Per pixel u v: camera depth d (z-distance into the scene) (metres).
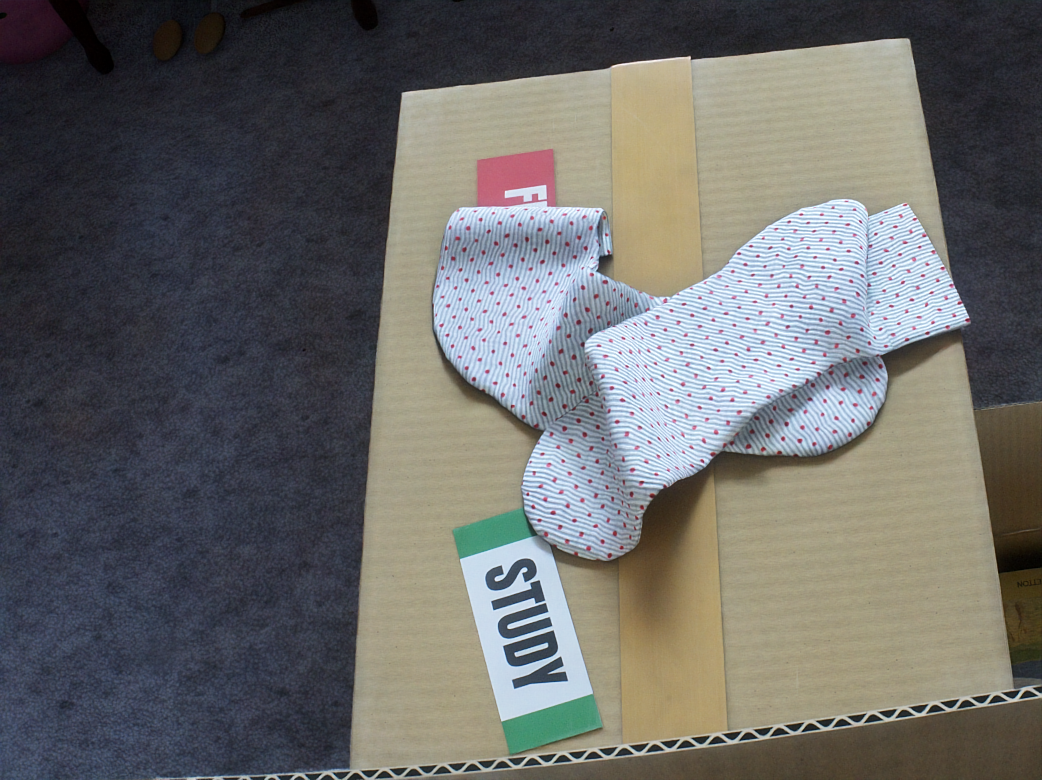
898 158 0.779
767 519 0.666
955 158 1.828
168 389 1.765
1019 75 1.895
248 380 1.760
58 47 2.163
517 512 0.682
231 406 1.740
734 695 0.618
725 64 0.834
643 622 0.641
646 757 0.326
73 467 1.712
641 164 0.796
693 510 0.672
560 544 0.667
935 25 1.964
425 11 2.101
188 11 2.174
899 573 0.642
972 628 0.621
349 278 1.834
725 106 0.815
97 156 2.019
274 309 1.819
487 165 0.808
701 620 0.639
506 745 0.615
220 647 1.550
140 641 1.563
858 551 0.651
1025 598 1.227
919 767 0.345
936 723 0.326
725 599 0.645
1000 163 1.815
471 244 0.764
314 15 2.128
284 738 1.478
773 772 0.339
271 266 1.860
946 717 0.324
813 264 0.725
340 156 1.957
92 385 1.782
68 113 2.080
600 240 0.766
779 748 0.328
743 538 0.662
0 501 1.693
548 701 0.625
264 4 2.153
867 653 0.622
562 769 0.328
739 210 0.772
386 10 2.113
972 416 0.684
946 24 1.963
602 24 2.040
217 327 1.813
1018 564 1.291
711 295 0.734
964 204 1.785
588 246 0.754
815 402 0.695
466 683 0.634
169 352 1.799
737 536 0.663
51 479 1.705
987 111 1.866
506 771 0.327
